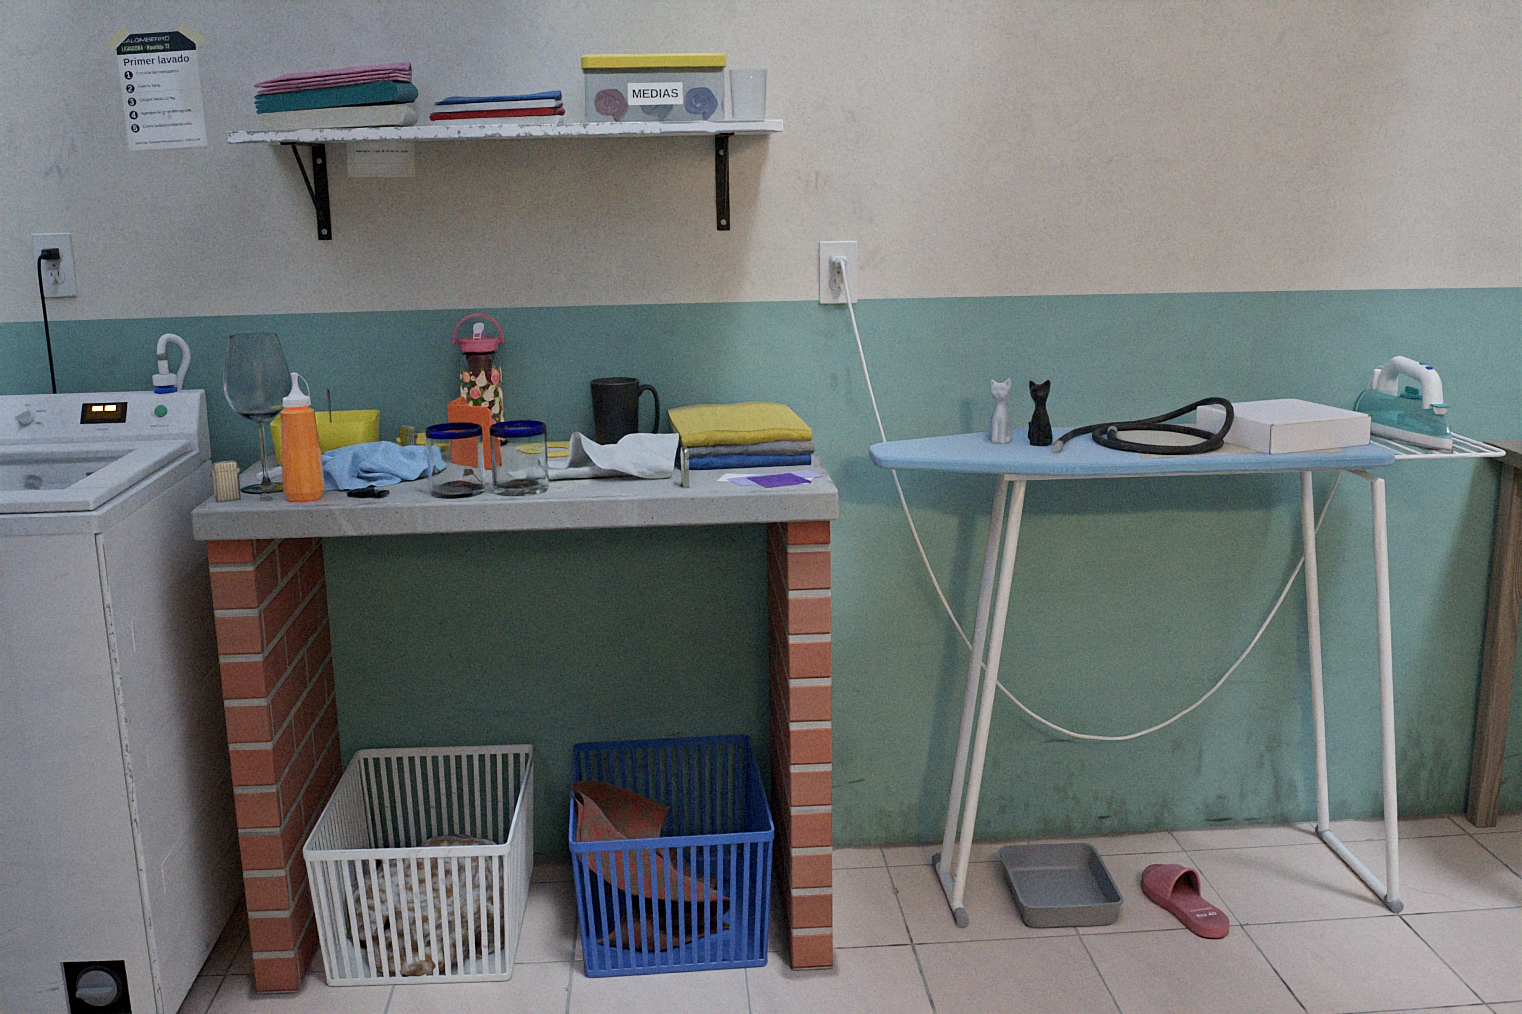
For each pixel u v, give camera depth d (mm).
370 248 2676
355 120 2407
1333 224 2783
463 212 2673
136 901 2237
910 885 2831
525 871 2744
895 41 2656
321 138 2379
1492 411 2887
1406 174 2771
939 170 2712
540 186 2672
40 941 2242
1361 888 2773
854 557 2866
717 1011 2418
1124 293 2786
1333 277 2806
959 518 2863
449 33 2602
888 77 2669
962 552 2879
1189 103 2715
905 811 2993
